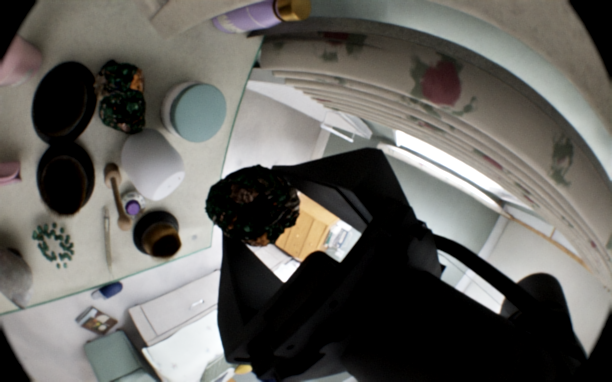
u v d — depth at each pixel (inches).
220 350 34.37
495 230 49.45
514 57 3.40
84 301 18.81
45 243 2.30
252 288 3.25
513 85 2.84
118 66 3.31
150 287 38.38
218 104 6.79
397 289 2.11
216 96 6.51
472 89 4.65
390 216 2.15
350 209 3.18
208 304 45.69
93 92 3.11
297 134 69.88
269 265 72.45
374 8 6.67
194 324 36.57
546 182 3.88
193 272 52.83
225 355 2.01
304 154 81.43
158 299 38.50
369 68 6.98
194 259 51.32
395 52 5.92
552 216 5.47
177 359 25.55
